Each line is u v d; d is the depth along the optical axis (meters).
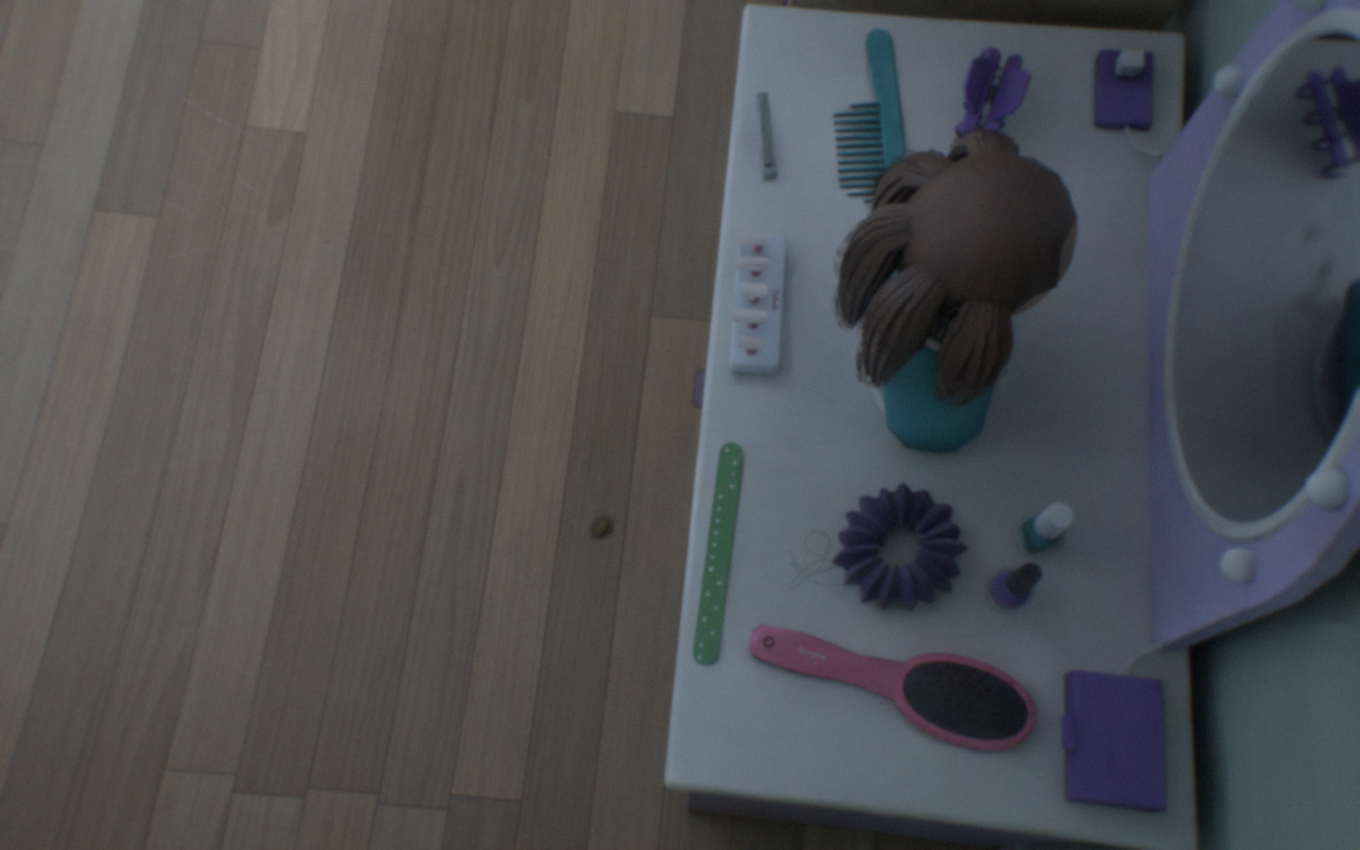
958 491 1.041
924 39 1.169
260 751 1.584
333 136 1.841
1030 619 1.010
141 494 1.682
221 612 1.635
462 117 1.852
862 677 0.984
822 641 0.993
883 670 0.986
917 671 0.985
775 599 1.014
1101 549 1.027
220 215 1.802
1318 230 0.801
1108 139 1.138
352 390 1.725
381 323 1.755
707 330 1.753
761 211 1.118
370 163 1.829
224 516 1.673
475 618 1.633
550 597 1.641
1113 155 1.133
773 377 1.071
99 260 1.781
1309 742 0.853
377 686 1.607
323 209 1.806
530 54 1.883
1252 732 0.935
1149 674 0.998
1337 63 0.806
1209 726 1.008
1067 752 0.972
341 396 1.723
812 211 1.118
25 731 1.593
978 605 1.013
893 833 1.520
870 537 1.000
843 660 0.987
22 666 1.616
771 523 1.033
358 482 1.687
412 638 1.625
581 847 1.550
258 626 1.630
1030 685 0.995
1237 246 0.918
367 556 1.657
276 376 1.731
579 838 1.553
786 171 1.129
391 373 1.733
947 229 0.832
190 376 1.731
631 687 1.607
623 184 1.821
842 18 1.176
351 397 1.722
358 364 1.737
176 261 1.781
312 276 1.776
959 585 1.018
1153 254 1.093
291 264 1.781
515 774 1.575
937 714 0.973
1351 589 0.817
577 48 1.887
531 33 1.894
